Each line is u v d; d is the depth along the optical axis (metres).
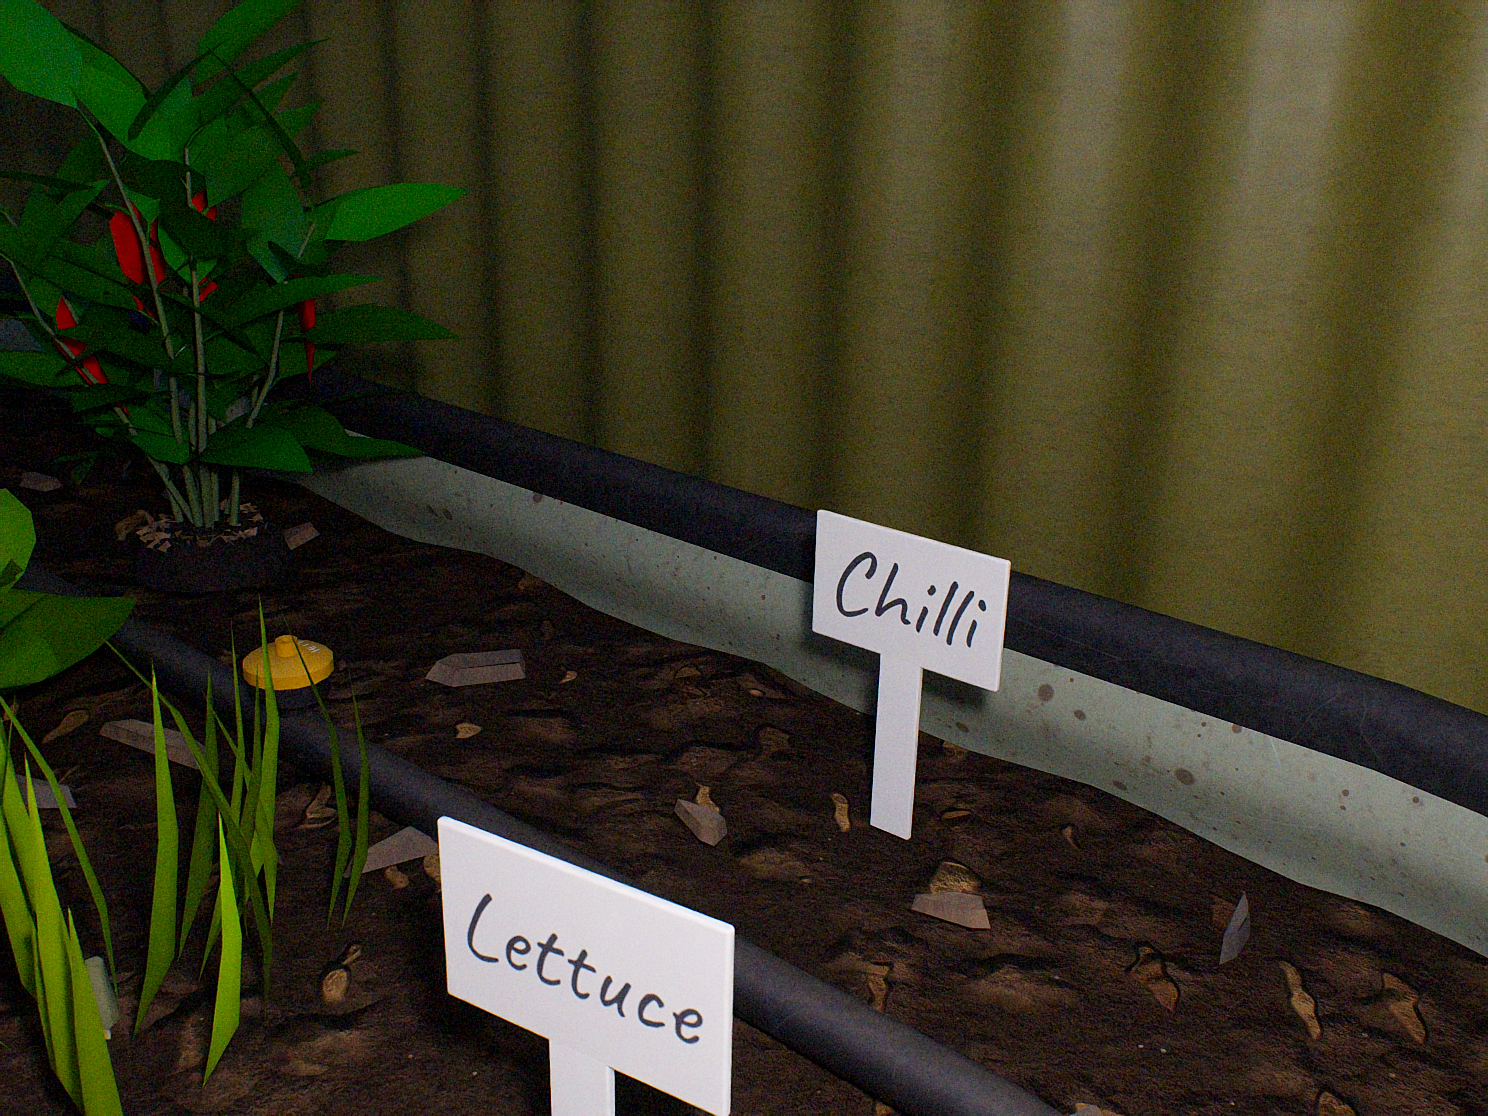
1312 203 0.517
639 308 0.731
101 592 0.537
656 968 0.220
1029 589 0.415
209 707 0.328
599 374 0.756
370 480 0.603
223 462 0.487
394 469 0.586
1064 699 0.410
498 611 0.530
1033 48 0.554
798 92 0.644
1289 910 0.369
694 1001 0.218
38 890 0.252
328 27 0.824
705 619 0.503
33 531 0.456
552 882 0.226
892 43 0.595
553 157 0.751
